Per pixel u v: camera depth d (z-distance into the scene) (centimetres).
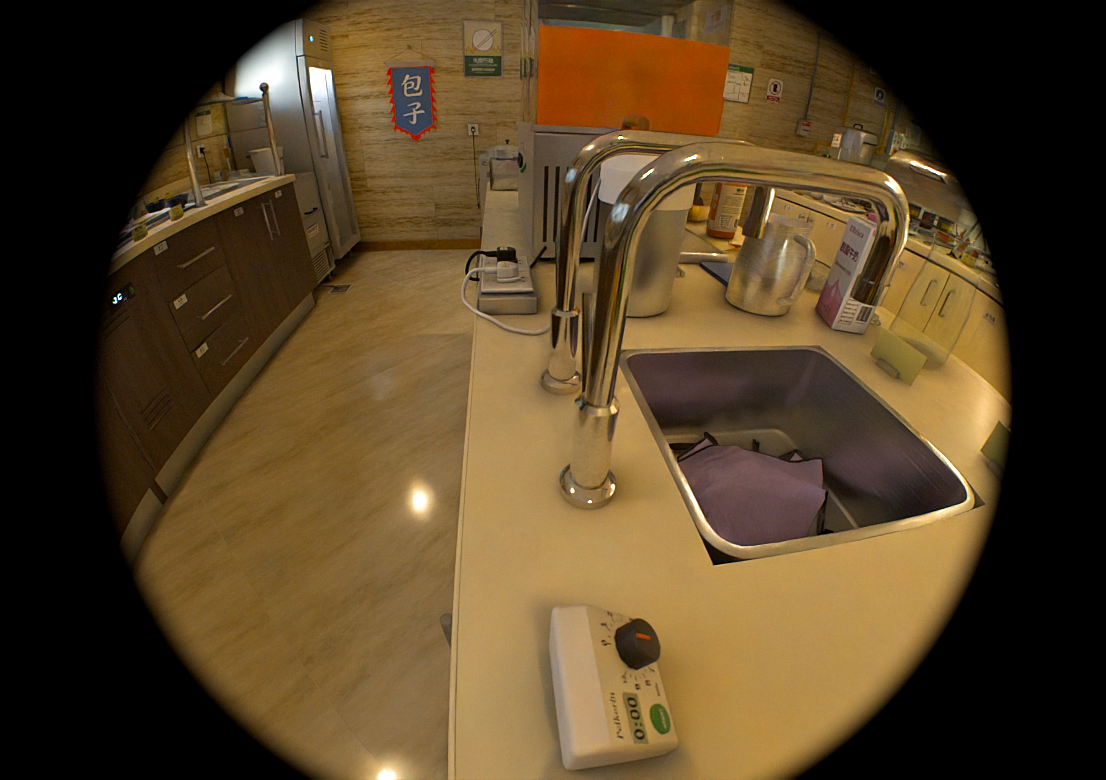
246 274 185.8
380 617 108.3
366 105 308.6
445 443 167.8
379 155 334.1
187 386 144.1
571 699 17.9
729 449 61.4
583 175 35.1
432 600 113.6
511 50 298.4
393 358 221.4
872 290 26.2
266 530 128.3
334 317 261.6
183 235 138.9
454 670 23.7
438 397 193.7
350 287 304.2
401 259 362.1
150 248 120.4
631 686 19.8
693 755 20.0
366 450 162.6
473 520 33.2
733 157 20.2
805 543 31.9
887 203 22.4
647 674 21.3
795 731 20.5
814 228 245.0
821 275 92.1
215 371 162.2
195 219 143.2
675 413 64.9
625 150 34.4
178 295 139.0
